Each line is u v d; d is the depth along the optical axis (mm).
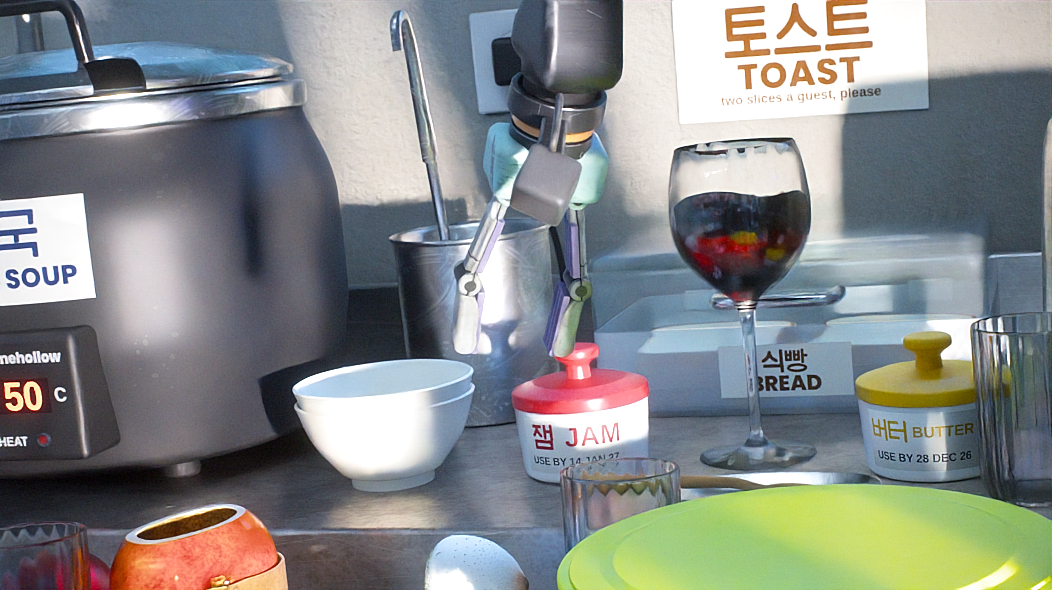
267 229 1218
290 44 1610
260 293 1215
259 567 983
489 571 940
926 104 1443
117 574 963
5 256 1158
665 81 1509
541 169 739
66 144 1165
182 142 1188
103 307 1164
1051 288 1096
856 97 1459
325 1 1592
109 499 1202
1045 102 1417
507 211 1574
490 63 1545
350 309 1605
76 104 1164
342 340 1329
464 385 1147
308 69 1609
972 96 1434
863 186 1473
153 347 1176
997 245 1448
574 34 781
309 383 1190
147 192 1168
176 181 1177
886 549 803
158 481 1240
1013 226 1442
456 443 1268
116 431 1184
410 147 1591
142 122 1172
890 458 1053
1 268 1160
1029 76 1417
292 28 1607
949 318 1318
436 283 1298
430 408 1119
